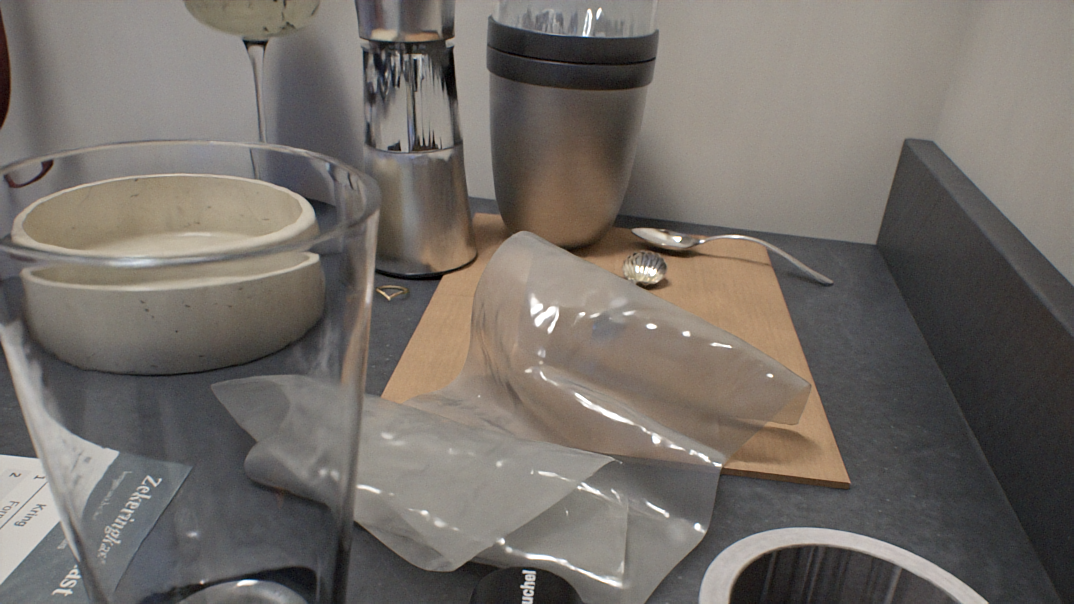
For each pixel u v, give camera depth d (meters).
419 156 0.516
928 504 0.376
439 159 0.522
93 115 0.722
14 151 0.749
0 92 0.674
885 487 0.384
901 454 0.409
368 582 0.310
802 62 0.617
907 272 0.572
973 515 0.371
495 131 0.564
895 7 0.594
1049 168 0.435
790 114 0.634
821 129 0.635
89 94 0.715
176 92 0.702
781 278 0.591
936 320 0.504
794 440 0.406
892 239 0.619
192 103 0.704
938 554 0.347
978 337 0.439
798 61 0.618
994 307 0.425
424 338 0.469
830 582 0.290
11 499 0.335
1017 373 0.389
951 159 0.582
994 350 0.417
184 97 0.703
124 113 0.717
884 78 0.614
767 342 0.495
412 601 0.303
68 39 0.697
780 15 0.607
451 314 0.498
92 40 0.694
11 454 0.361
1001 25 0.530
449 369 0.441
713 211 0.674
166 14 0.675
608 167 0.556
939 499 0.380
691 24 0.618
